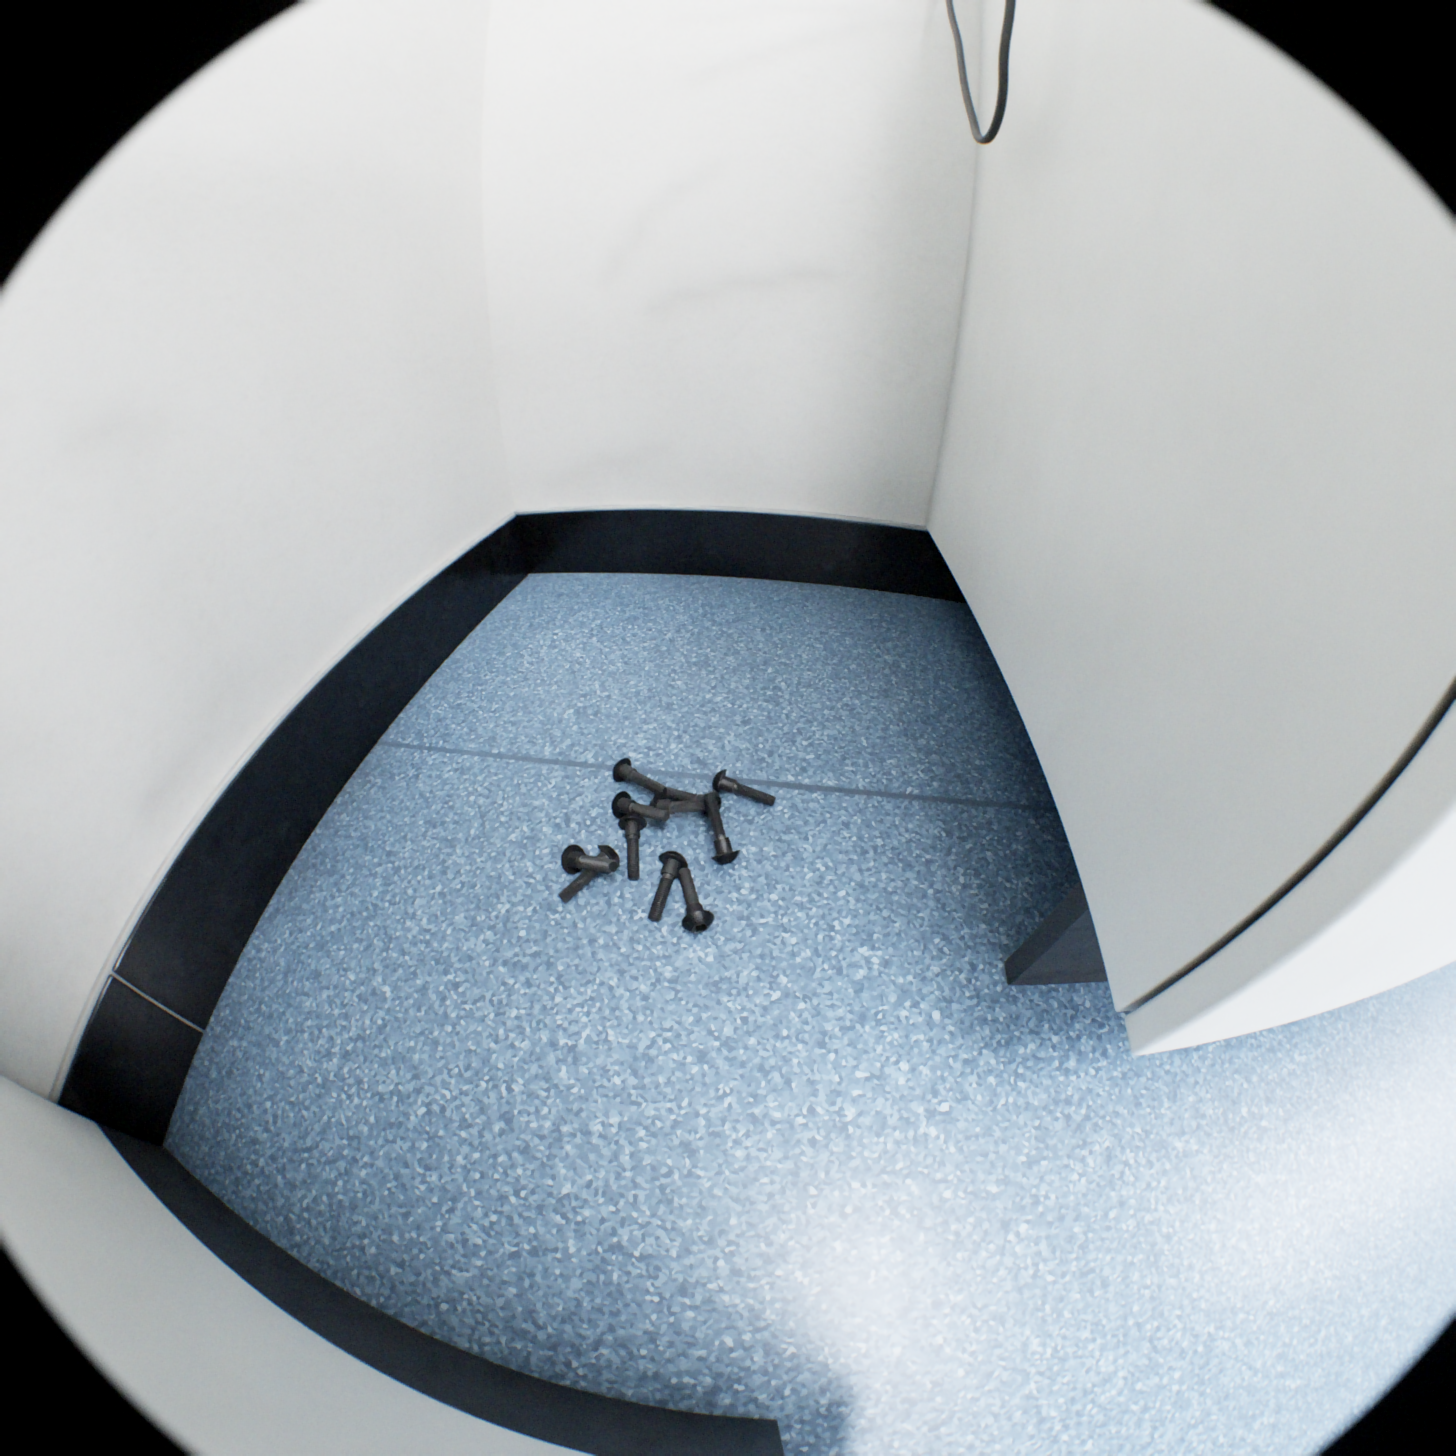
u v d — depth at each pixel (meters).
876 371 0.422
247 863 0.242
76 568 0.096
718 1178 0.187
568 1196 0.174
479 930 0.271
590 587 0.586
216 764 0.221
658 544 0.584
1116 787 0.184
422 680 0.439
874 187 0.276
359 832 0.314
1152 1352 0.090
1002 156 0.185
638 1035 0.237
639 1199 0.177
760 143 0.250
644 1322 0.134
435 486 0.406
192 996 0.180
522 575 0.603
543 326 0.400
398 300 0.260
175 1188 0.091
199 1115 0.145
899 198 0.281
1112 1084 0.208
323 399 0.237
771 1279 0.152
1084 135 0.096
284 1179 0.141
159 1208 0.066
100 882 0.127
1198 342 0.100
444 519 0.434
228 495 0.189
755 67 0.178
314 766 0.308
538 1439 0.061
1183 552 0.138
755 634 0.510
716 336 0.411
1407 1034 0.163
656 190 0.291
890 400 0.443
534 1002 0.244
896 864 0.318
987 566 0.347
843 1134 0.203
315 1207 0.137
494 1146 0.186
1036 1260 0.147
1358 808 0.069
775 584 0.597
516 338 0.408
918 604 0.579
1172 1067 0.208
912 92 0.184
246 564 0.221
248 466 0.196
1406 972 0.112
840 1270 0.155
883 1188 0.183
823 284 0.361
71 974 0.096
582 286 0.369
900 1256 0.158
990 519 0.338
